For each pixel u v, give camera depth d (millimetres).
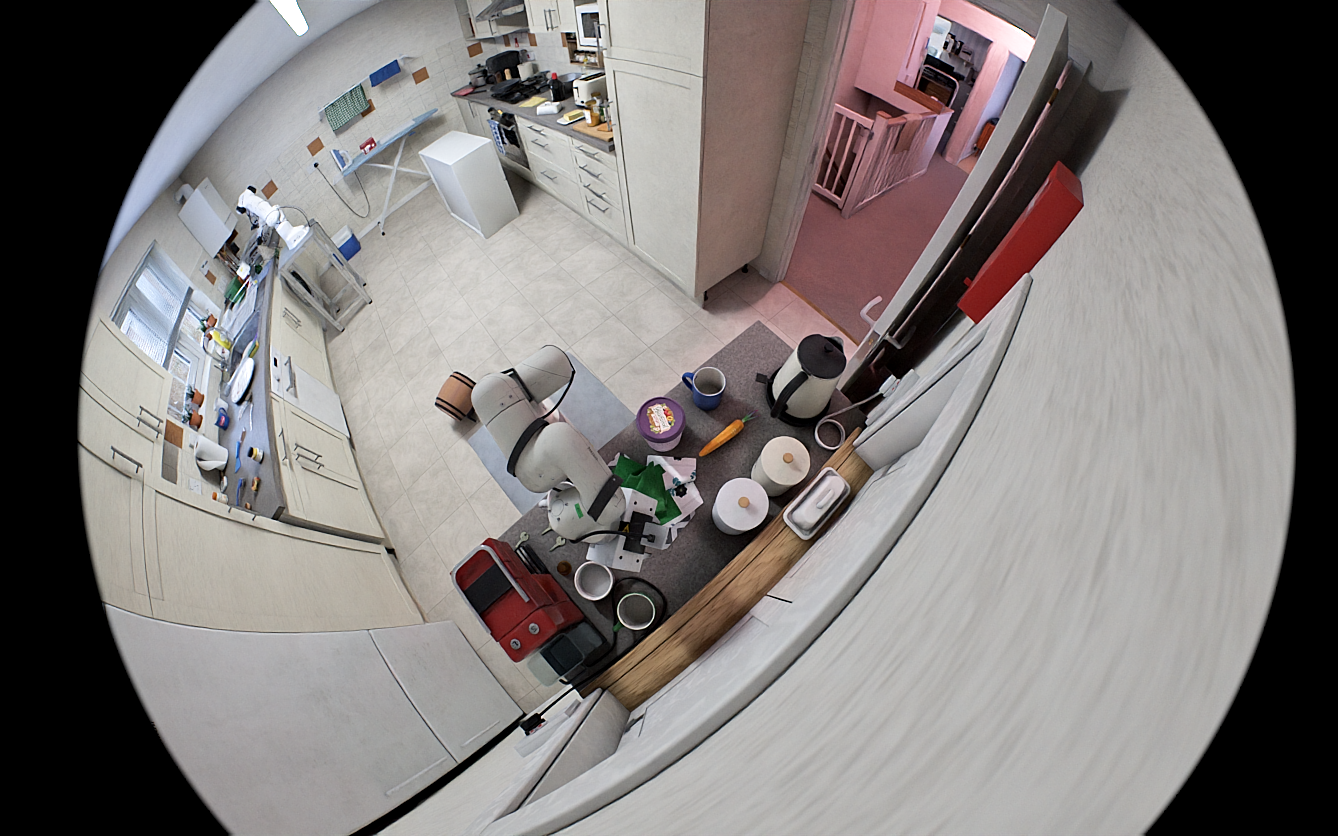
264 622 524
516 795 235
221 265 1152
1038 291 273
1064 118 426
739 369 1038
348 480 1528
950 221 553
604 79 1568
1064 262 226
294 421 1259
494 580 618
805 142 1348
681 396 1008
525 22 1538
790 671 186
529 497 968
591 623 793
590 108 1482
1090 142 265
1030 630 67
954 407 277
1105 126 179
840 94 2489
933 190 2923
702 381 990
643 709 592
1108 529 59
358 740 517
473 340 2147
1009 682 60
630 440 964
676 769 160
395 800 440
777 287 2291
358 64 1191
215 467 797
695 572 853
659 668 673
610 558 607
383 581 1348
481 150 1877
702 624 707
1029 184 727
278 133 1036
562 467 512
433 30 1448
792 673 181
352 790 348
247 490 858
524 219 2562
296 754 281
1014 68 1918
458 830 208
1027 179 720
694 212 1503
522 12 1432
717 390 1008
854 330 2188
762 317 2202
